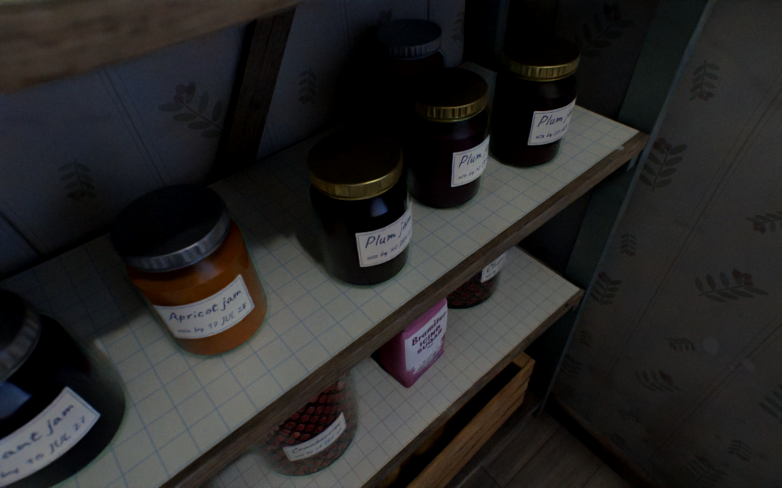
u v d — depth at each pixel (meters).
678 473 0.908
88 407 0.302
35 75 0.149
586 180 0.509
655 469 0.955
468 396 0.660
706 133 0.559
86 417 0.302
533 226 0.478
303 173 0.542
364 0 0.565
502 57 0.474
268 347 0.382
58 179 0.452
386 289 0.417
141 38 0.162
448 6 0.658
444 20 0.667
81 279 0.443
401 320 0.397
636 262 0.730
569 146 0.552
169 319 0.333
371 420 0.640
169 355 0.381
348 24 0.568
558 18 0.629
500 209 0.483
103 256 0.463
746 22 0.485
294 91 0.568
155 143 0.493
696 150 0.578
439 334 0.638
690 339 0.726
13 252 0.462
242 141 0.533
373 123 0.609
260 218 0.491
